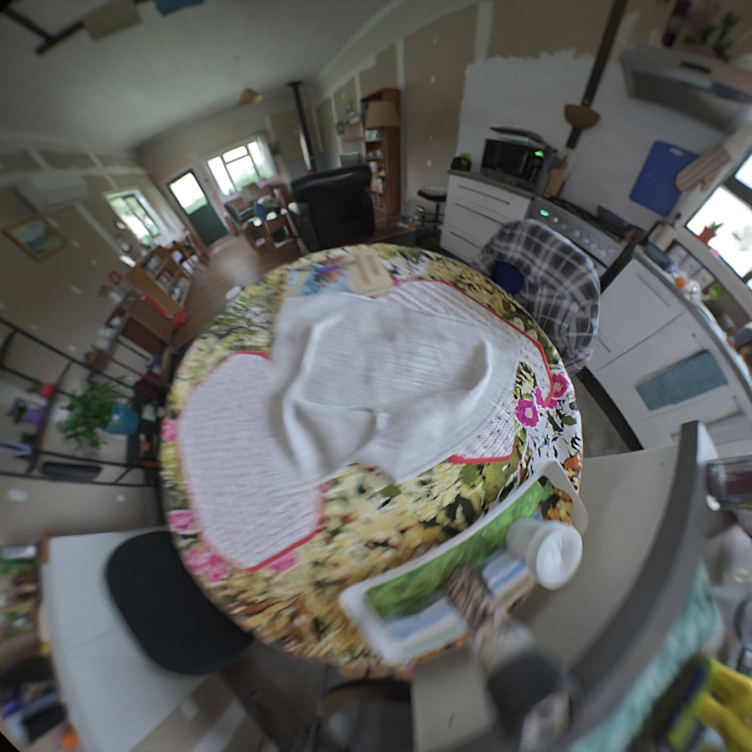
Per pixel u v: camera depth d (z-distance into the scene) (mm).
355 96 1192
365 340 347
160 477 783
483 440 255
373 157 1766
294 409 285
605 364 788
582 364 343
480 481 228
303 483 234
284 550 184
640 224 426
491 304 388
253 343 364
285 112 1667
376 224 2310
